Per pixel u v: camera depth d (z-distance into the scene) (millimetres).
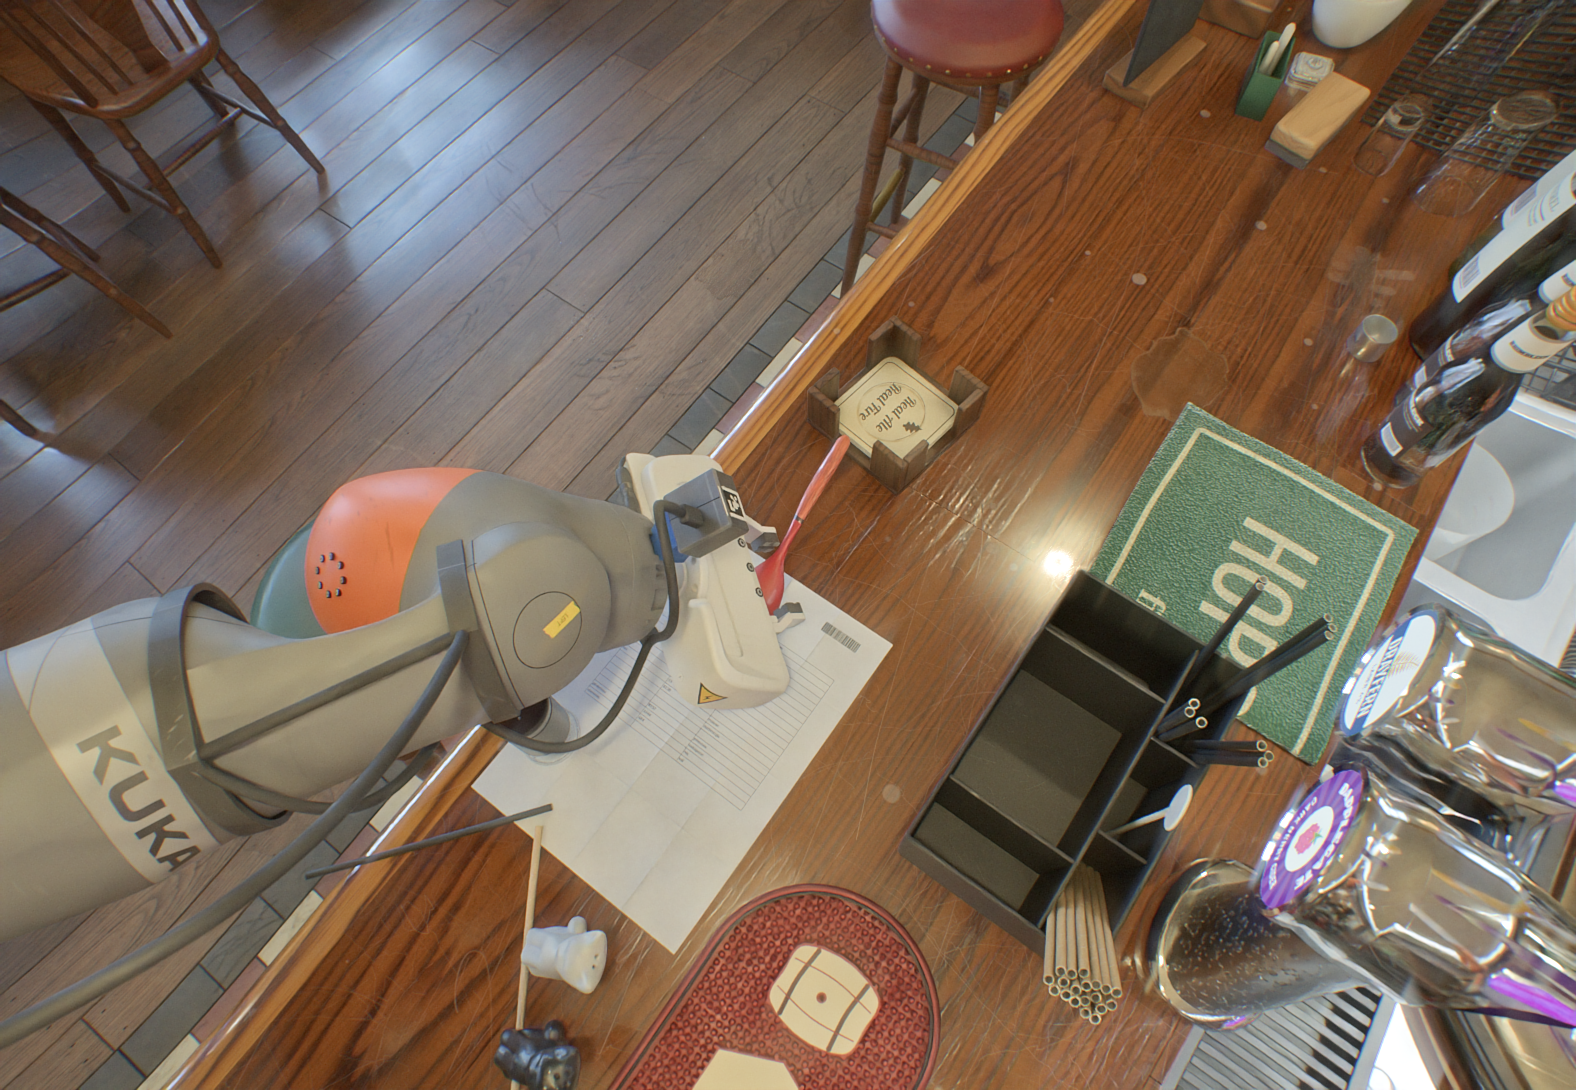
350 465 2048
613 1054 657
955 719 750
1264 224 954
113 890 415
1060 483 835
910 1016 660
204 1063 659
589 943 593
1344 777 431
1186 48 1037
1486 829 425
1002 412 867
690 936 689
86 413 2129
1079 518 821
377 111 2511
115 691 404
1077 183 981
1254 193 972
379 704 446
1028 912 644
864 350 900
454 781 740
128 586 1942
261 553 1966
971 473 842
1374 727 431
